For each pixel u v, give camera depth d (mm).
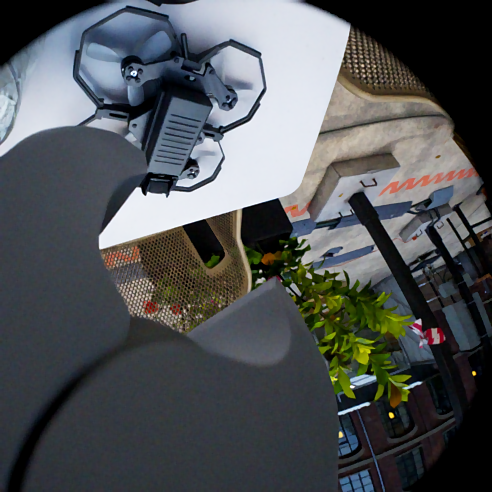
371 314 1220
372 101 354
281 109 242
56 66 155
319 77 217
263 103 231
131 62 149
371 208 1577
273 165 315
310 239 2429
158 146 193
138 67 152
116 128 216
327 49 191
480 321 2283
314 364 68
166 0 107
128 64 150
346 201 1695
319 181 1617
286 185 359
